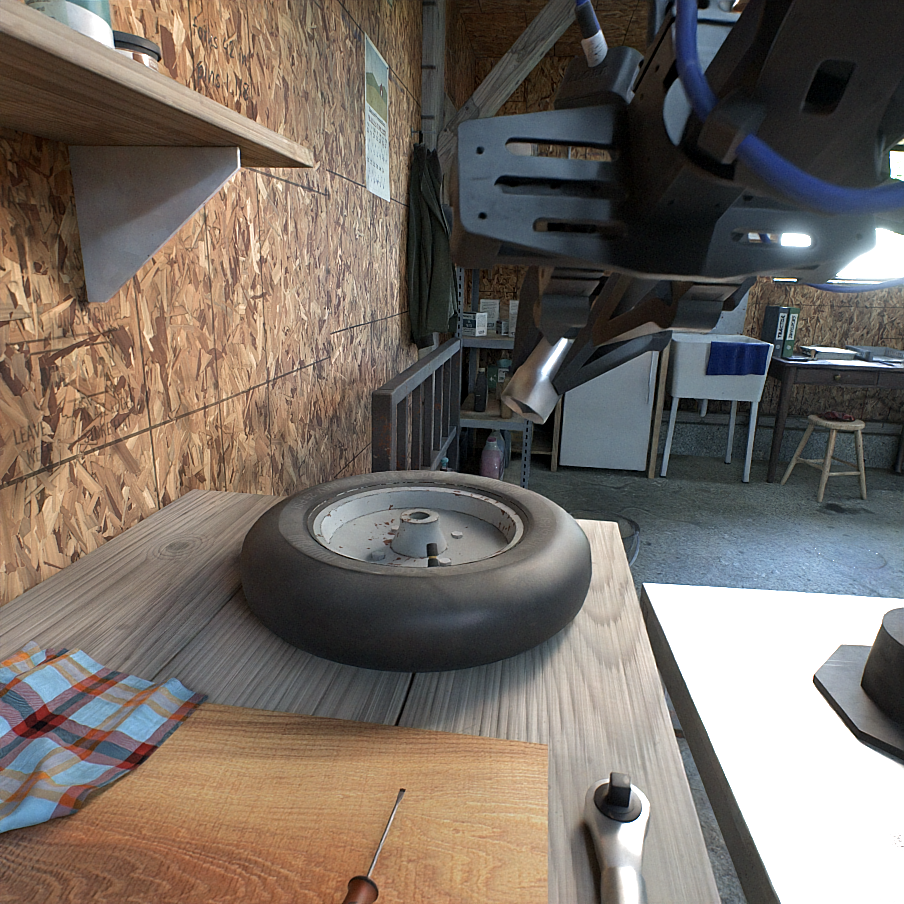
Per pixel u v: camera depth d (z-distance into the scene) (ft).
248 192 3.867
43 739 1.526
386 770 1.501
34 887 1.197
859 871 1.485
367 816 1.374
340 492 2.534
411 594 1.772
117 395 2.792
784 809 1.652
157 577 2.393
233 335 3.799
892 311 13.729
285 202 4.412
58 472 2.476
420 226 8.337
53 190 2.358
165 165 2.370
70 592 2.267
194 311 3.360
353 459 6.483
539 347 1.197
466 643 1.761
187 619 2.119
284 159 2.593
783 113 0.476
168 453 3.209
